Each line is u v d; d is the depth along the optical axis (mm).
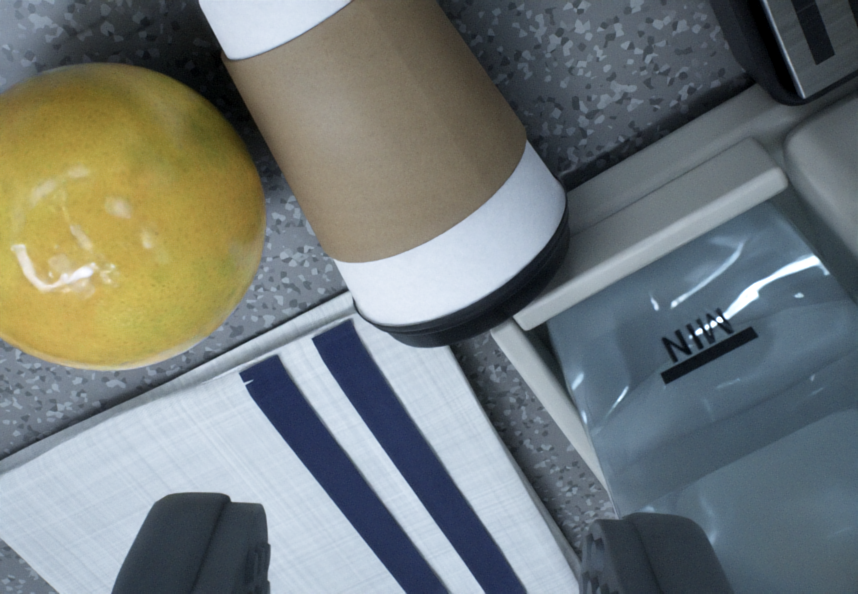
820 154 263
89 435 332
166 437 335
